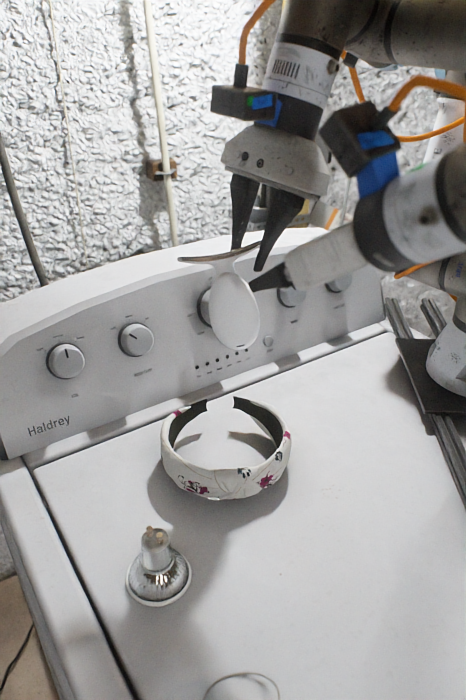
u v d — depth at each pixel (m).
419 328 2.077
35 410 0.672
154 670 0.457
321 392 0.782
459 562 0.548
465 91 0.323
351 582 0.528
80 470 0.649
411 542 0.568
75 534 0.572
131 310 0.721
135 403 0.738
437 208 0.327
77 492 0.620
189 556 0.551
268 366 0.835
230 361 0.807
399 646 0.476
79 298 0.697
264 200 1.132
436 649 0.474
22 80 1.033
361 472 0.651
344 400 0.767
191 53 1.163
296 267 0.400
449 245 0.341
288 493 0.622
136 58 1.116
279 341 0.848
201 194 1.343
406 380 0.808
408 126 1.569
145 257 0.784
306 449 0.683
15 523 0.584
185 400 0.763
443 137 0.693
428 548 0.562
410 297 1.957
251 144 0.535
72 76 1.069
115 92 1.128
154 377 0.748
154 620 0.494
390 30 0.504
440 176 0.325
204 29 1.153
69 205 1.199
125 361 0.725
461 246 0.340
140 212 1.287
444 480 0.641
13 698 1.358
